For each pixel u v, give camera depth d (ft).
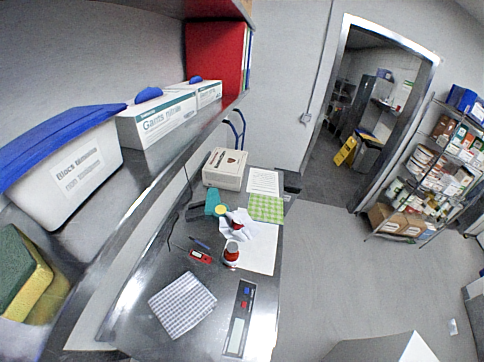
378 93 7.826
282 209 2.995
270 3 2.816
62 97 0.727
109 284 1.441
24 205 0.304
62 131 0.401
